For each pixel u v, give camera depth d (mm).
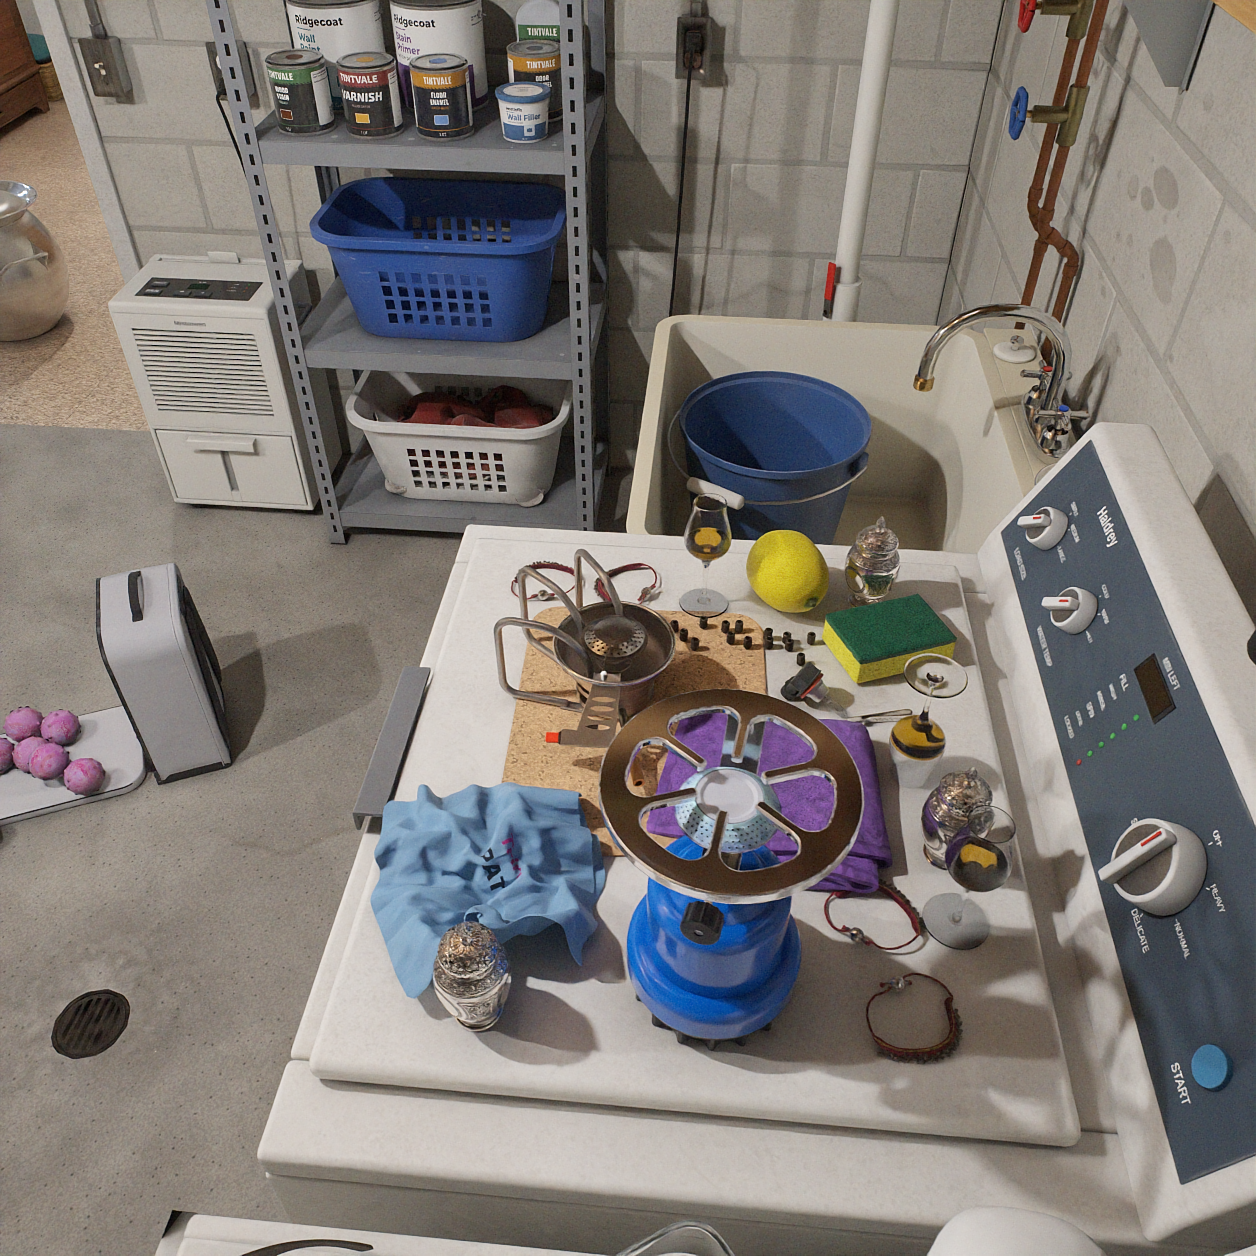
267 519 2727
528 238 2426
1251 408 1040
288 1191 728
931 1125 692
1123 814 805
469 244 2125
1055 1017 745
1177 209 1236
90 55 2266
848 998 753
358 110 1983
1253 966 657
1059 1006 774
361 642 2389
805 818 829
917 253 2442
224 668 2327
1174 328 1229
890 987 754
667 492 1689
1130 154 1391
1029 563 1051
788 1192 679
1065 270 1545
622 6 2162
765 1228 696
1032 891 846
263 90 2334
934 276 2476
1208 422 1128
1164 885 713
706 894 569
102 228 4100
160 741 2015
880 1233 690
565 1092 707
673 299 2440
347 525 2610
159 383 2476
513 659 1006
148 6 2241
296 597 2502
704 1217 697
